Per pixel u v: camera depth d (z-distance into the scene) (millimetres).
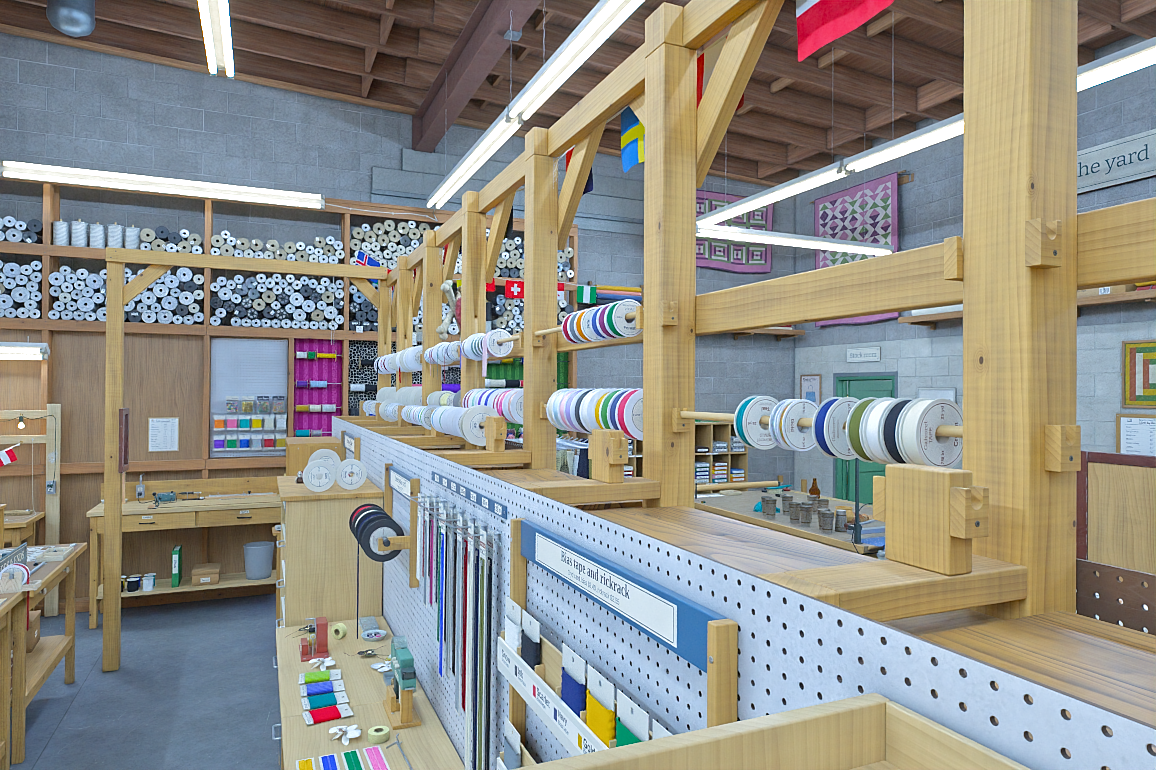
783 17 5598
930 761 559
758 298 1436
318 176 7214
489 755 1580
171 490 6237
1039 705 493
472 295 3151
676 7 1621
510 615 1388
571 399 2049
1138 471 2838
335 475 3097
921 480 817
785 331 9047
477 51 5362
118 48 6453
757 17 1447
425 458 2331
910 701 591
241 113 6938
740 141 8389
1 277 5830
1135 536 2846
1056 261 827
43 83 6313
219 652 5098
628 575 1013
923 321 7503
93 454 6142
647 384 1662
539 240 2382
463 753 1870
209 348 6386
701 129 1628
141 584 5962
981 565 838
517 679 1302
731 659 799
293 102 7126
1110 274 841
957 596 789
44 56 6317
